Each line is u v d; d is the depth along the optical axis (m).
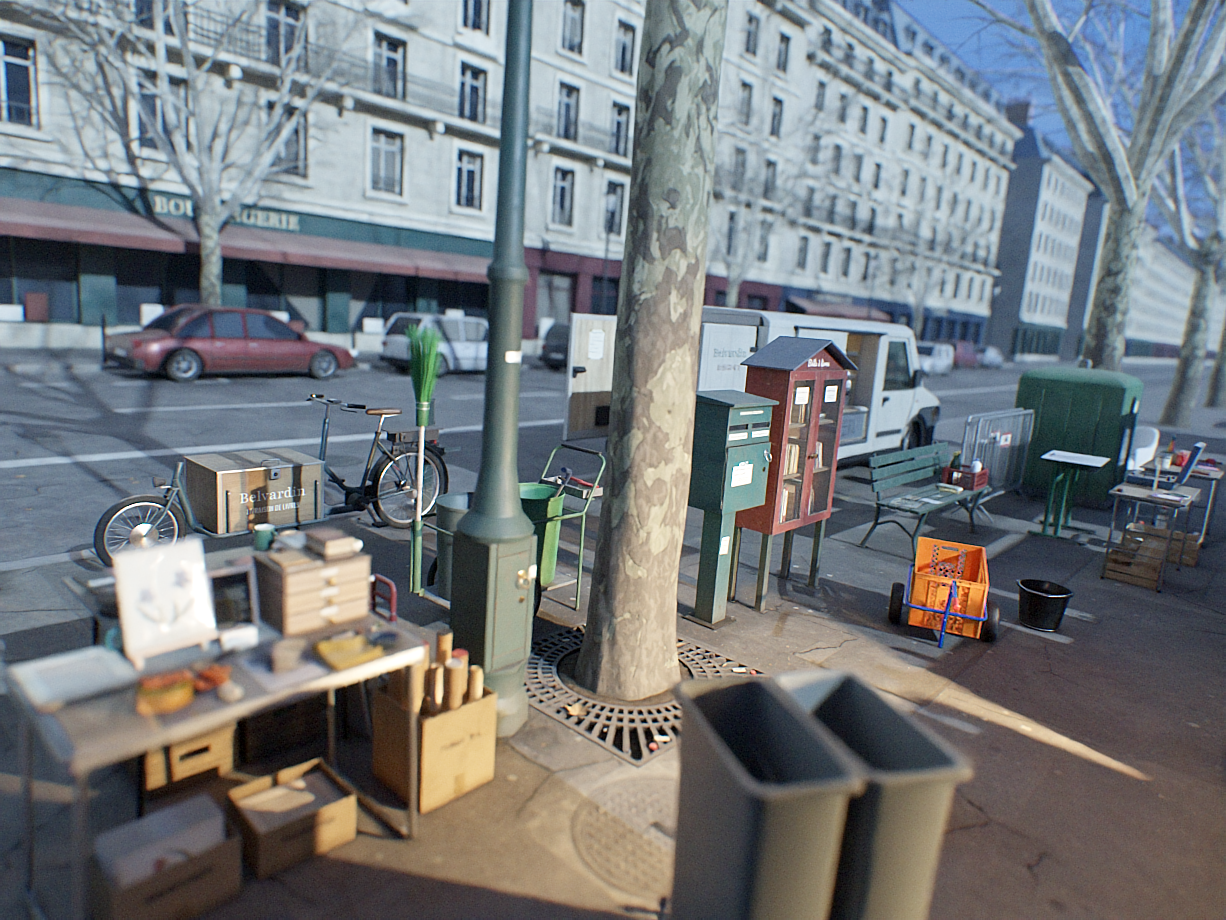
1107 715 3.927
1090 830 2.981
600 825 2.798
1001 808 3.080
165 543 5.449
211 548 5.414
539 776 3.065
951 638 4.781
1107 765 3.456
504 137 3.003
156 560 2.292
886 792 1.708
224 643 2.366
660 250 3.453
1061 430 9.120
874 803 1.713
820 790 1.627
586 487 4.925
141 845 2.209
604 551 3.747
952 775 1.720
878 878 1.755
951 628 4.597
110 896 2.089
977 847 2.832
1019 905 2.556
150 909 2.158
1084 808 3.121
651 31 3.357
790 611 5.033
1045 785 3.263
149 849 2.210
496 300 3.096
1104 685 4.275
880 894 1.765
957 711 3.852
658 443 3.595
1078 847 2.875
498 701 3.313
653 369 3.530
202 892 2.267
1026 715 3.863
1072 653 4.687
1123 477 9.509
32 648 3.797
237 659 2.327
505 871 2.538
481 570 3.196
